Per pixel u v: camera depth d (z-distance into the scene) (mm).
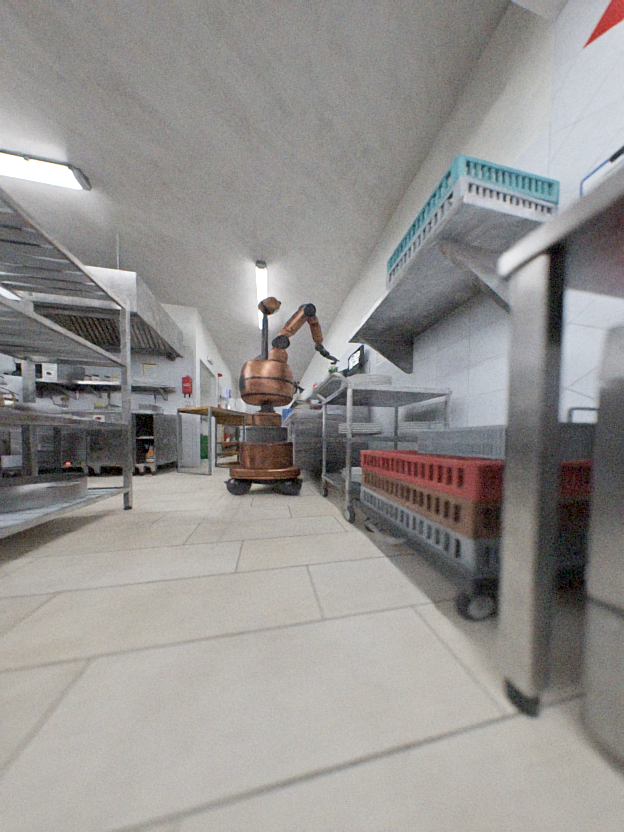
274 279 2362
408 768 247
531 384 282
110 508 1165
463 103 1073
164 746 264
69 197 1569
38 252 787
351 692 321
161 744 265
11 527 615
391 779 239
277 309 1553
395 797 227
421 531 556
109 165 1384
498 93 910
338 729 280
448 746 265
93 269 1766
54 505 814
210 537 826
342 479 1257
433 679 339
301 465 1883
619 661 239
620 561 236
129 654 376
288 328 1362
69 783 235
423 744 267
